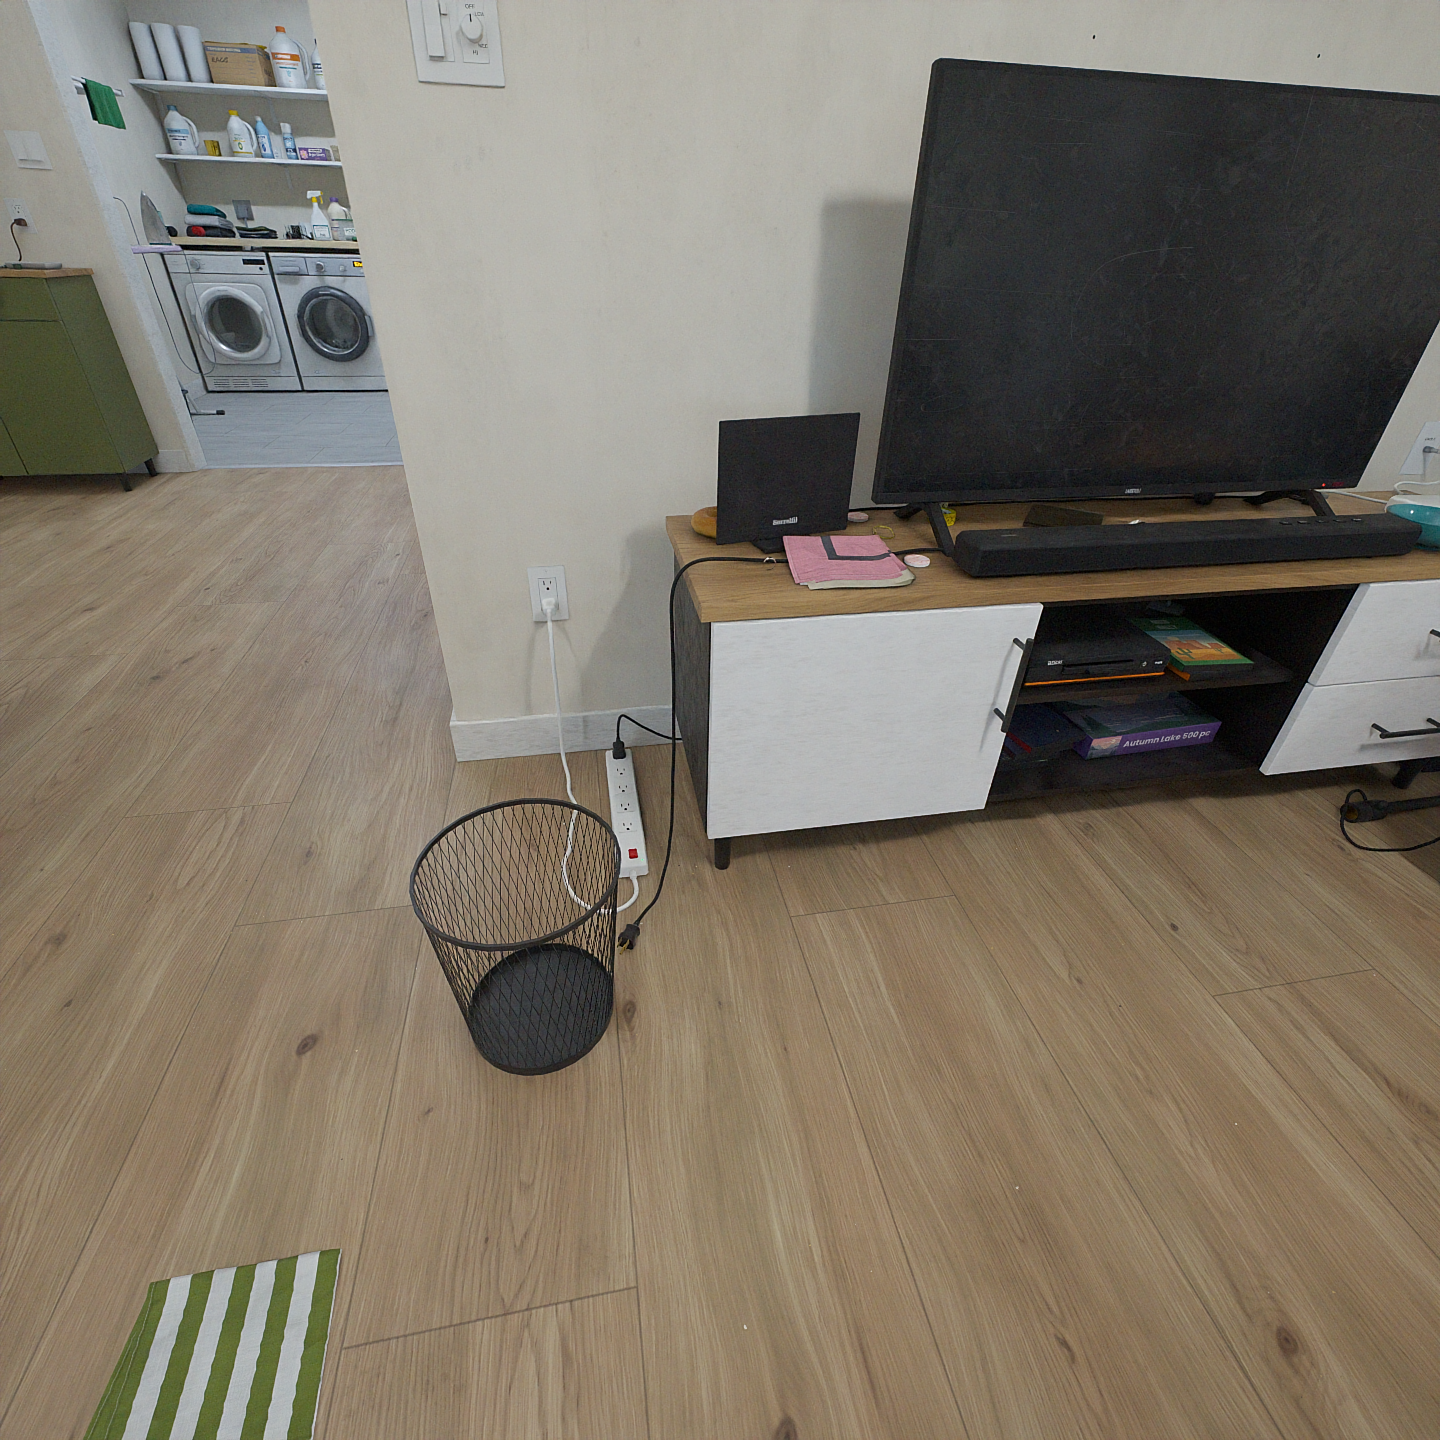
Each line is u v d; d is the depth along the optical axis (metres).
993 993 1.122
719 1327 0.768
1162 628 1.394
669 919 1.229
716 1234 0.840
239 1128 0.927
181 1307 0.768
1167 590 1.117
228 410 4.585
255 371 5.018
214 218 4.771
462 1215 0.850
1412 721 1.388
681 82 1.044
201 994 1.087
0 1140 0.908
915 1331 0.770
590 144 1.063
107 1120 0.931
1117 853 1.391
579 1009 1.076
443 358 1.176
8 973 1.110
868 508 1.363
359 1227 0.838
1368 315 1.186
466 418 1.230
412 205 1.064
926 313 1.059
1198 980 1.151
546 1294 0.789
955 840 1.410
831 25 1.041
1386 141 1.048
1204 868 1.362
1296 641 1.311
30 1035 1.026
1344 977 1.163
